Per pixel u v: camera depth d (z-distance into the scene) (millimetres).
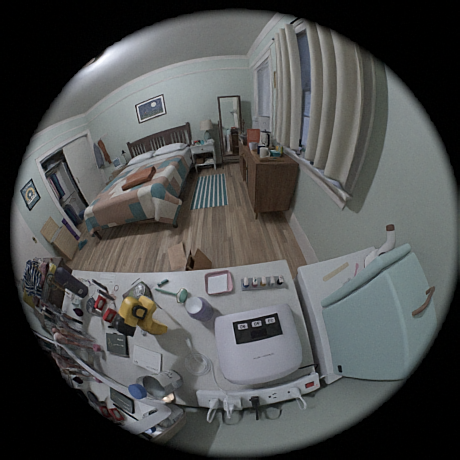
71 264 1259
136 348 249
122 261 1345
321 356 242
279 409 131
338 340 211
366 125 316
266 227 1597
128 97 1356
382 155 314
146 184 1363
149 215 1459
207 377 222
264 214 1750
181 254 1362
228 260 1332
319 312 323
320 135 551
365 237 539
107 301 346
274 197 1383
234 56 1126
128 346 251
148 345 269
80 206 2108
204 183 2412
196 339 300
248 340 230
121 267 1287
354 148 379
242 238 1506
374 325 122
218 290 397
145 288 374
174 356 258
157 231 1656
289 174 1191
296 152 1032
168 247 1471
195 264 1057
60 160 994
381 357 70
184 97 1799
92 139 1690
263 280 385
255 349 216
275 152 1113
